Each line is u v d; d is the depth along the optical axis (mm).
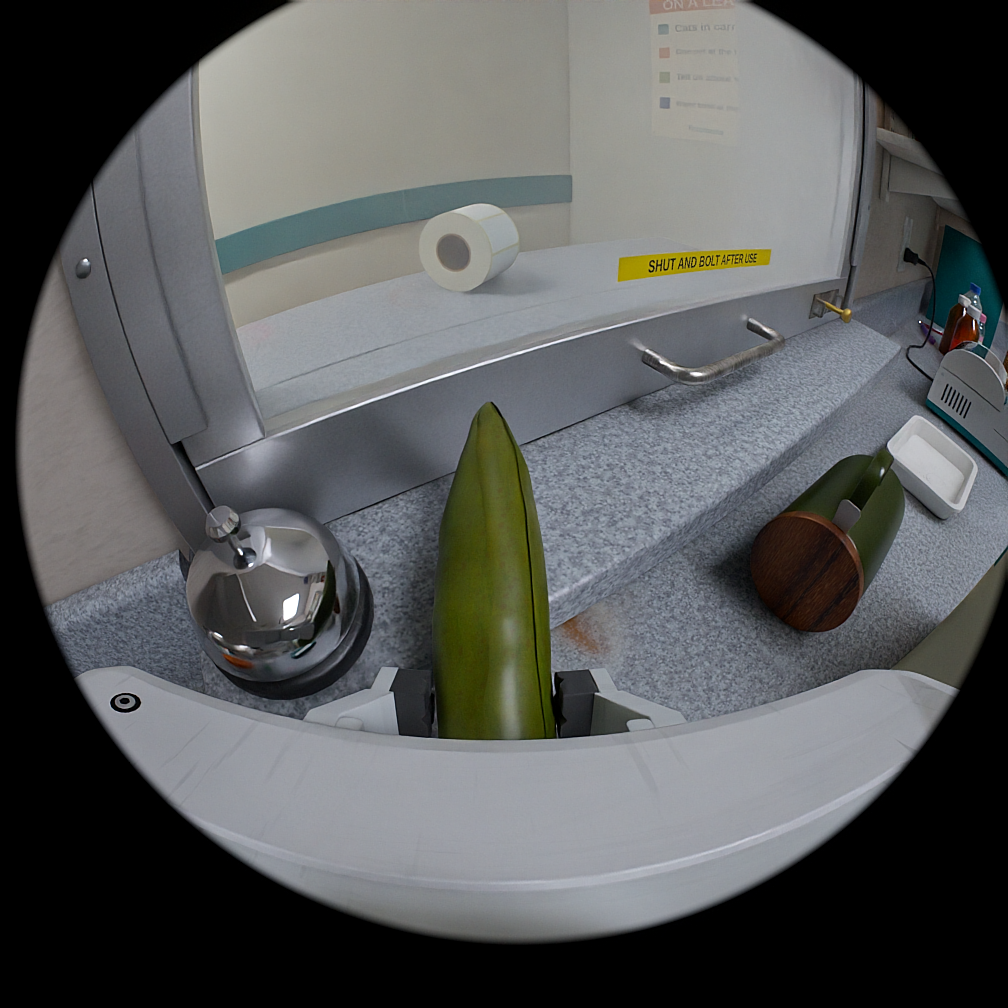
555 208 1868
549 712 105
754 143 399
